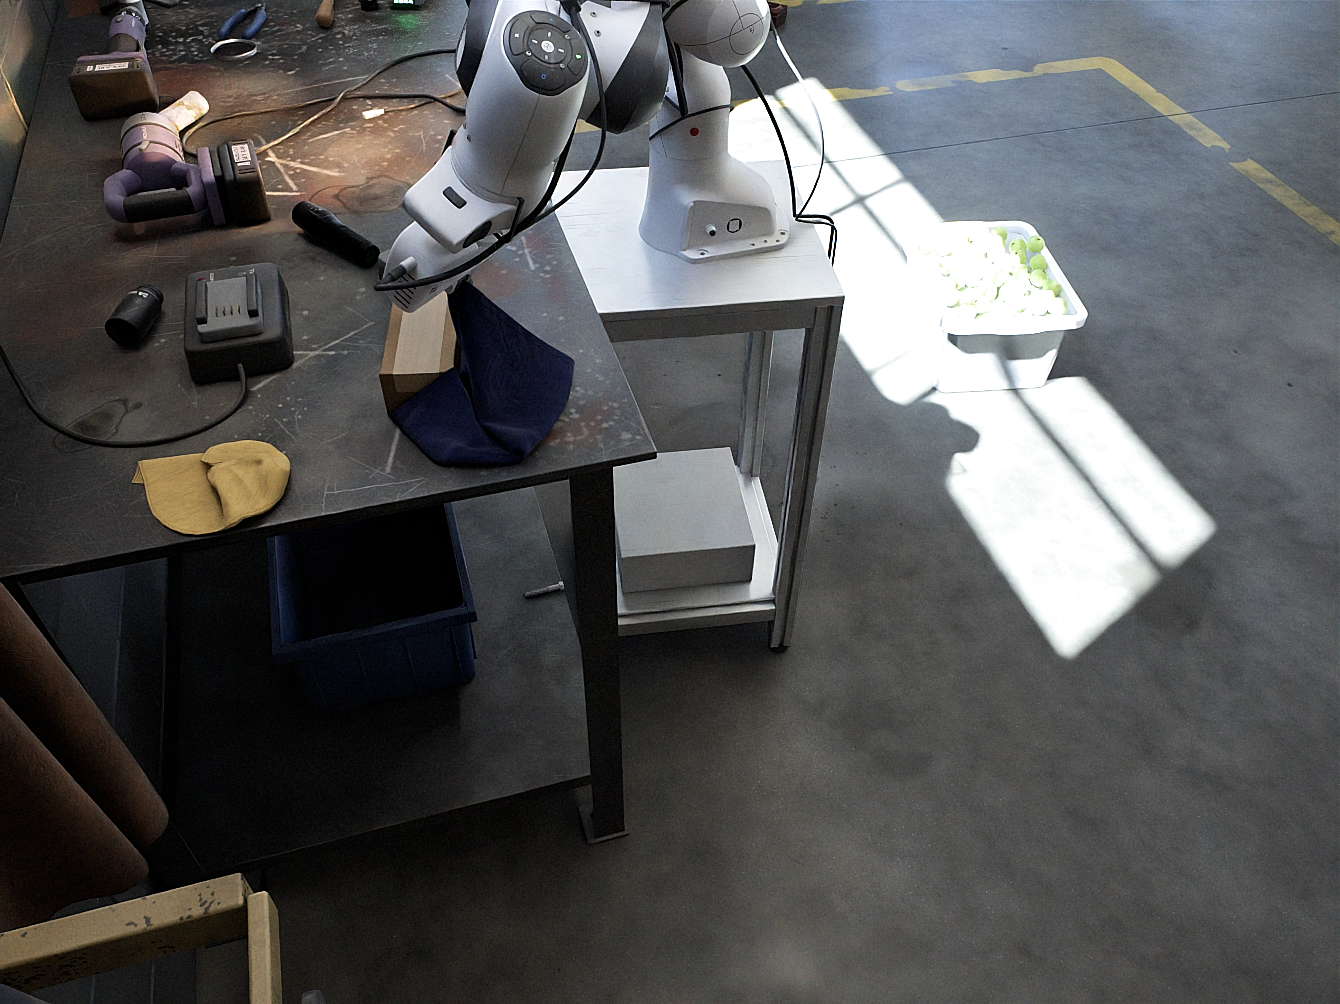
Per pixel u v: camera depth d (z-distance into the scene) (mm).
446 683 1761
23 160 1569
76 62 1803
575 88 846
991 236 2722
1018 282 2550
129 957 669
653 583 1975
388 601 1890
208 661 1801
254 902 667
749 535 1955
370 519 1954
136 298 1263
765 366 2021
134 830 1106
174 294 1340
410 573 1936
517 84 830
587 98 936
